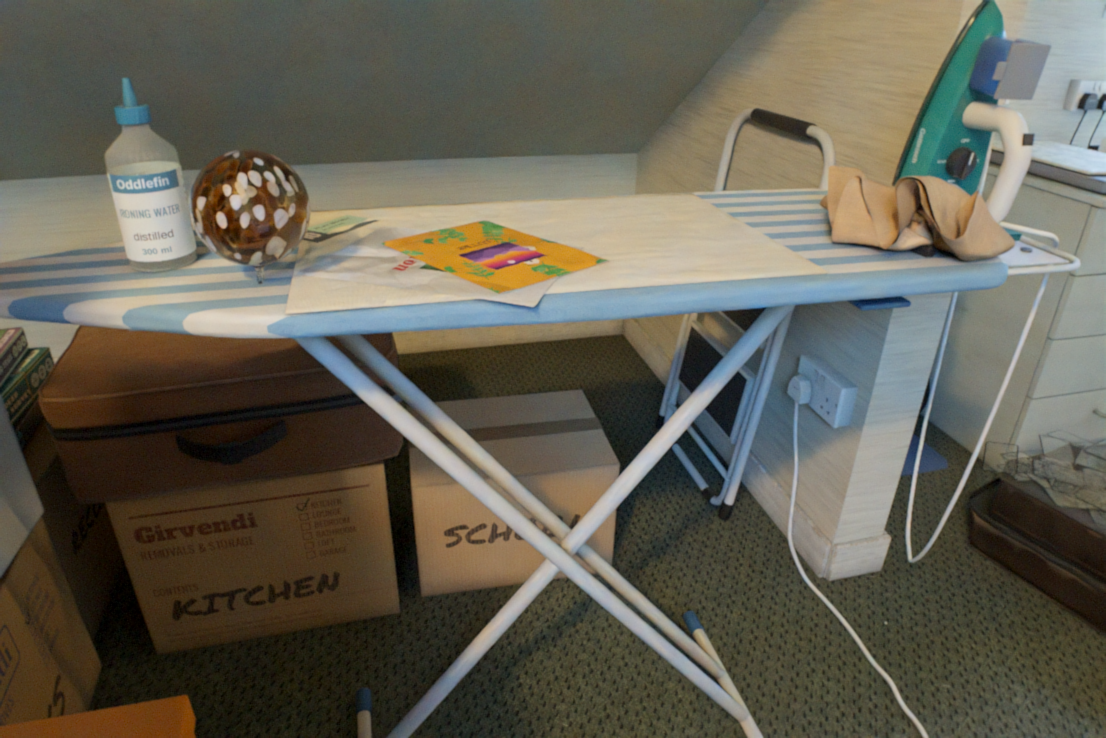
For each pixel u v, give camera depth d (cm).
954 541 160.4
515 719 119.0
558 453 141.4
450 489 133.2
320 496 123.0
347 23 140.3
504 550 142.6
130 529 115.9
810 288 66.5
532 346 249.2
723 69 171.6
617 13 148.2
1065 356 168.9
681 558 155.0
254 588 127.8
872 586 147.7
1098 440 196.5
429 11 139.8
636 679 126.7
